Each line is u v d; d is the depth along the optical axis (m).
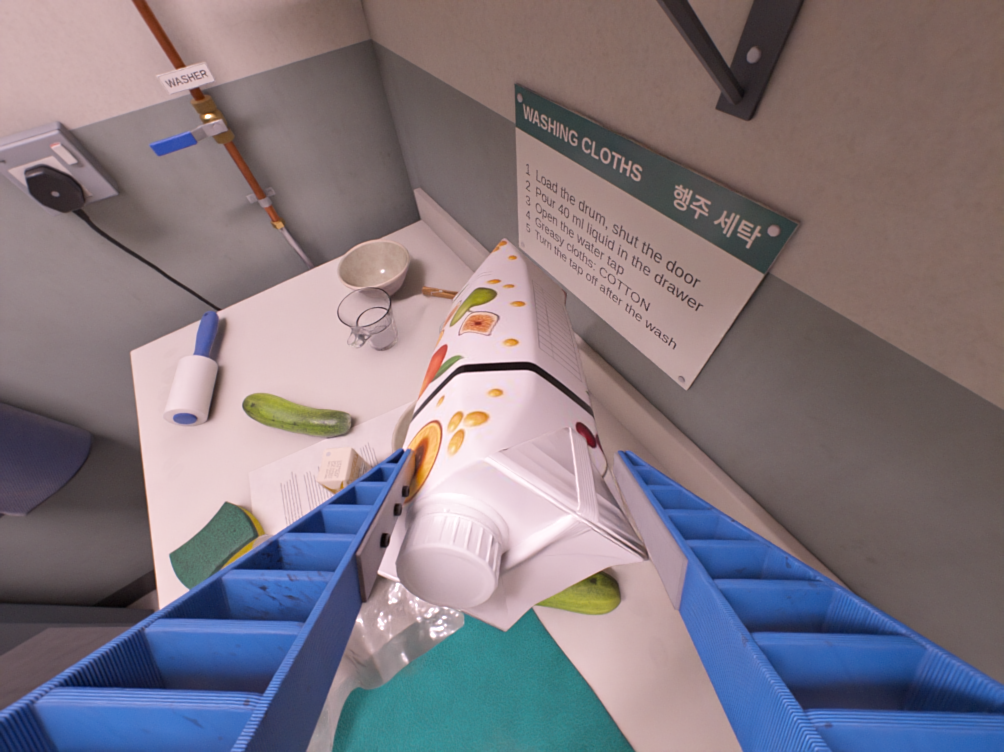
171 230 0.647
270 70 0.581
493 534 0.105
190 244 0.676
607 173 0.339
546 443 0.113
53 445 0.700
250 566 0.074
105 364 0.731
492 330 0.168
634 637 0.398
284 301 0.728
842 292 0.234
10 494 0.682
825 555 0.355
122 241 0.620
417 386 0.595
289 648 0.059
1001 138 0.157
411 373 0.610
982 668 0.281
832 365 0.261
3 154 0.467
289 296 0.735
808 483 0.330
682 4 0.157
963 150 0.167
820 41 0.187
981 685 0.051
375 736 0.370
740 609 0.068
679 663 0.384
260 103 0.601
